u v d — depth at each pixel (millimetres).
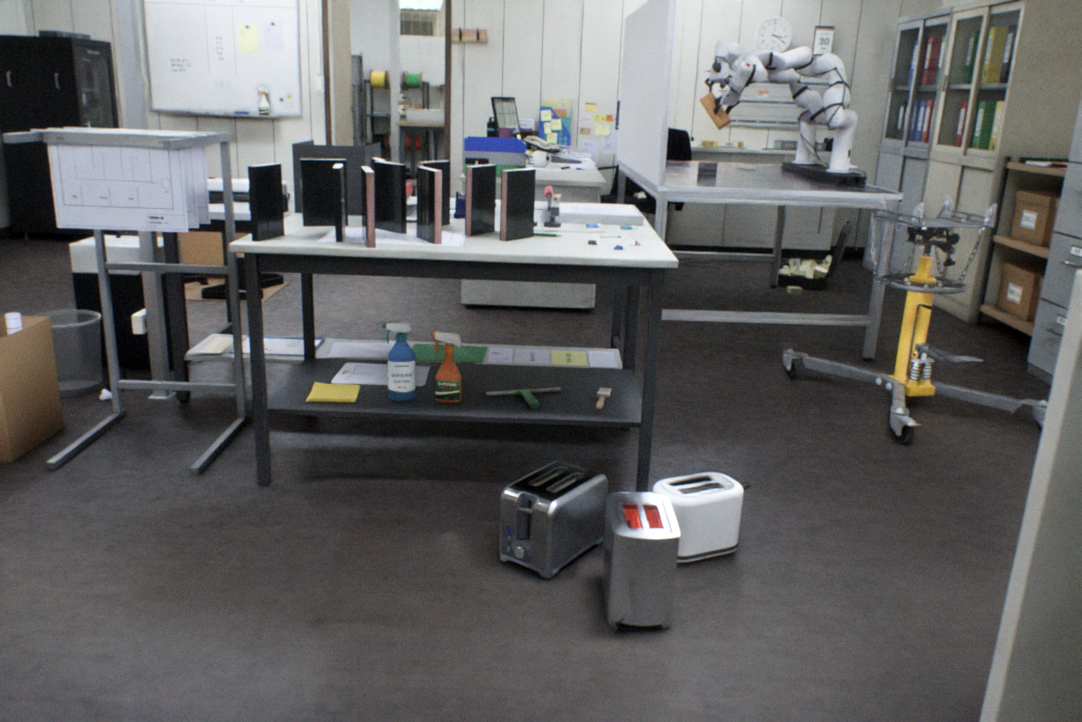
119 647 1933
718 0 6802
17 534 2393
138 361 3774
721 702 1828
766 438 3280
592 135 7102
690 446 3177
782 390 3838
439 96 12199
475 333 4564
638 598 2034
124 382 3185
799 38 6875
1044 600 1293
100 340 3749
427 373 3091
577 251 2576
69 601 2095
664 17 3942
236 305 3098
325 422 3275
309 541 2414
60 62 6323
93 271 3663
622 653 1978
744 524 2604
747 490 2834
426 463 2948
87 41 6486
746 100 6997
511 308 5125
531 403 2783
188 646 1945
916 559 2439
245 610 2086
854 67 6933
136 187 2695
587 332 4665
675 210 7000
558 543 2260
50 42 6276
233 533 2441
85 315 3570
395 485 2775
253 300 2569
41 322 2969
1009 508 2775
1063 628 1306
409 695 1814
